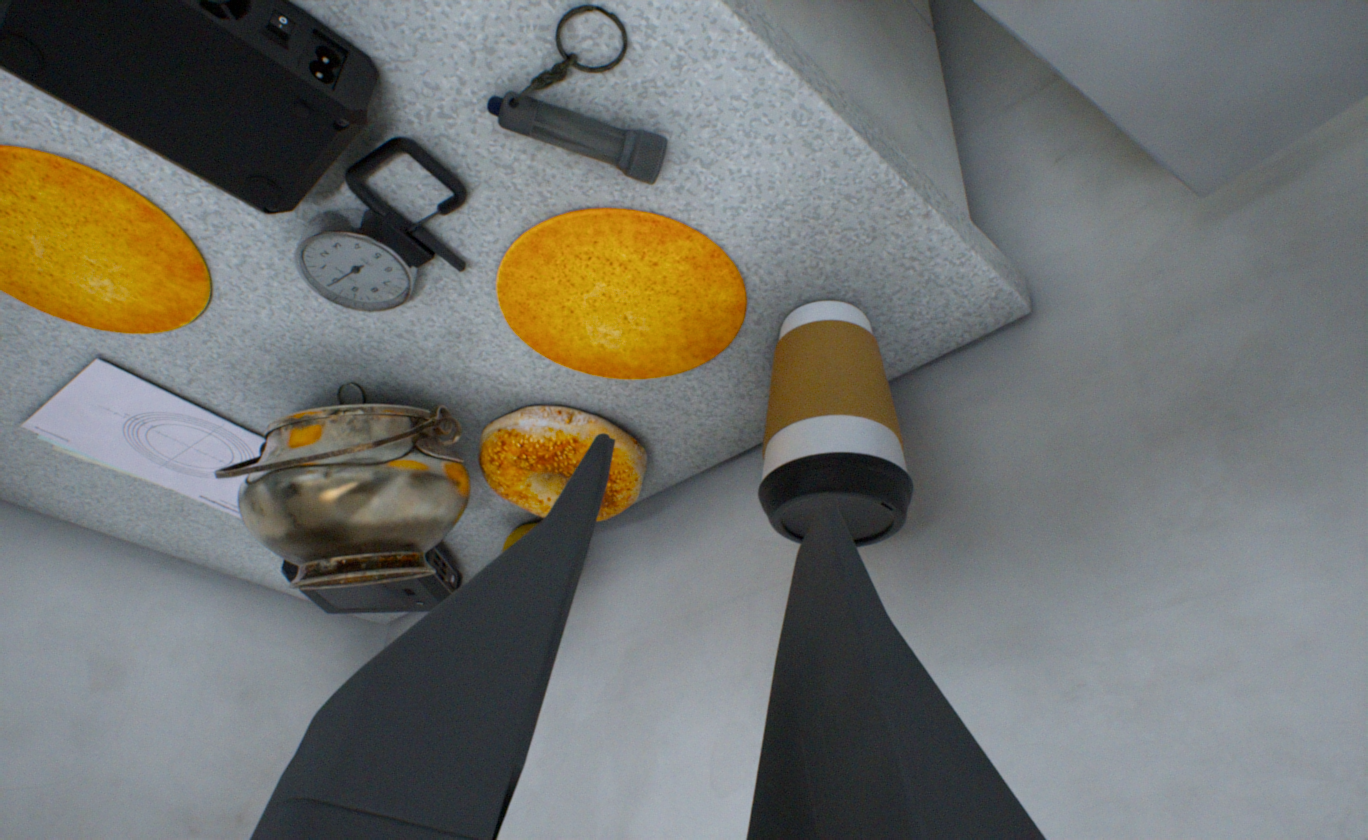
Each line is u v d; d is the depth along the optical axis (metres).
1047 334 0.439
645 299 0.435
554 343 0.465
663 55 0.330
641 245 0.406
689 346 0.463
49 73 0.301
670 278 0.422
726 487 0.564
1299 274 0.362
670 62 0.332
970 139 0.536
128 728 0.651
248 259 0.426
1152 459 0.375
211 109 0.312
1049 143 0.489
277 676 0.739
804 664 0.145
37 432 0.553
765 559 0.513
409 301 0.447
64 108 0.358
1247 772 0.305
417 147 0.358
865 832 0.112
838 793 0.122
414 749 0.089
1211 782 0.311
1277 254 0.372
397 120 0.358
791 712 0.145
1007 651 0.386
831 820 0.122
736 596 0.518
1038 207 0.476
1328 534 0.317
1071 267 0.445
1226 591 0.333
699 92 0.342
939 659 0.408
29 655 0.625
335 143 0.326
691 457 0.558
